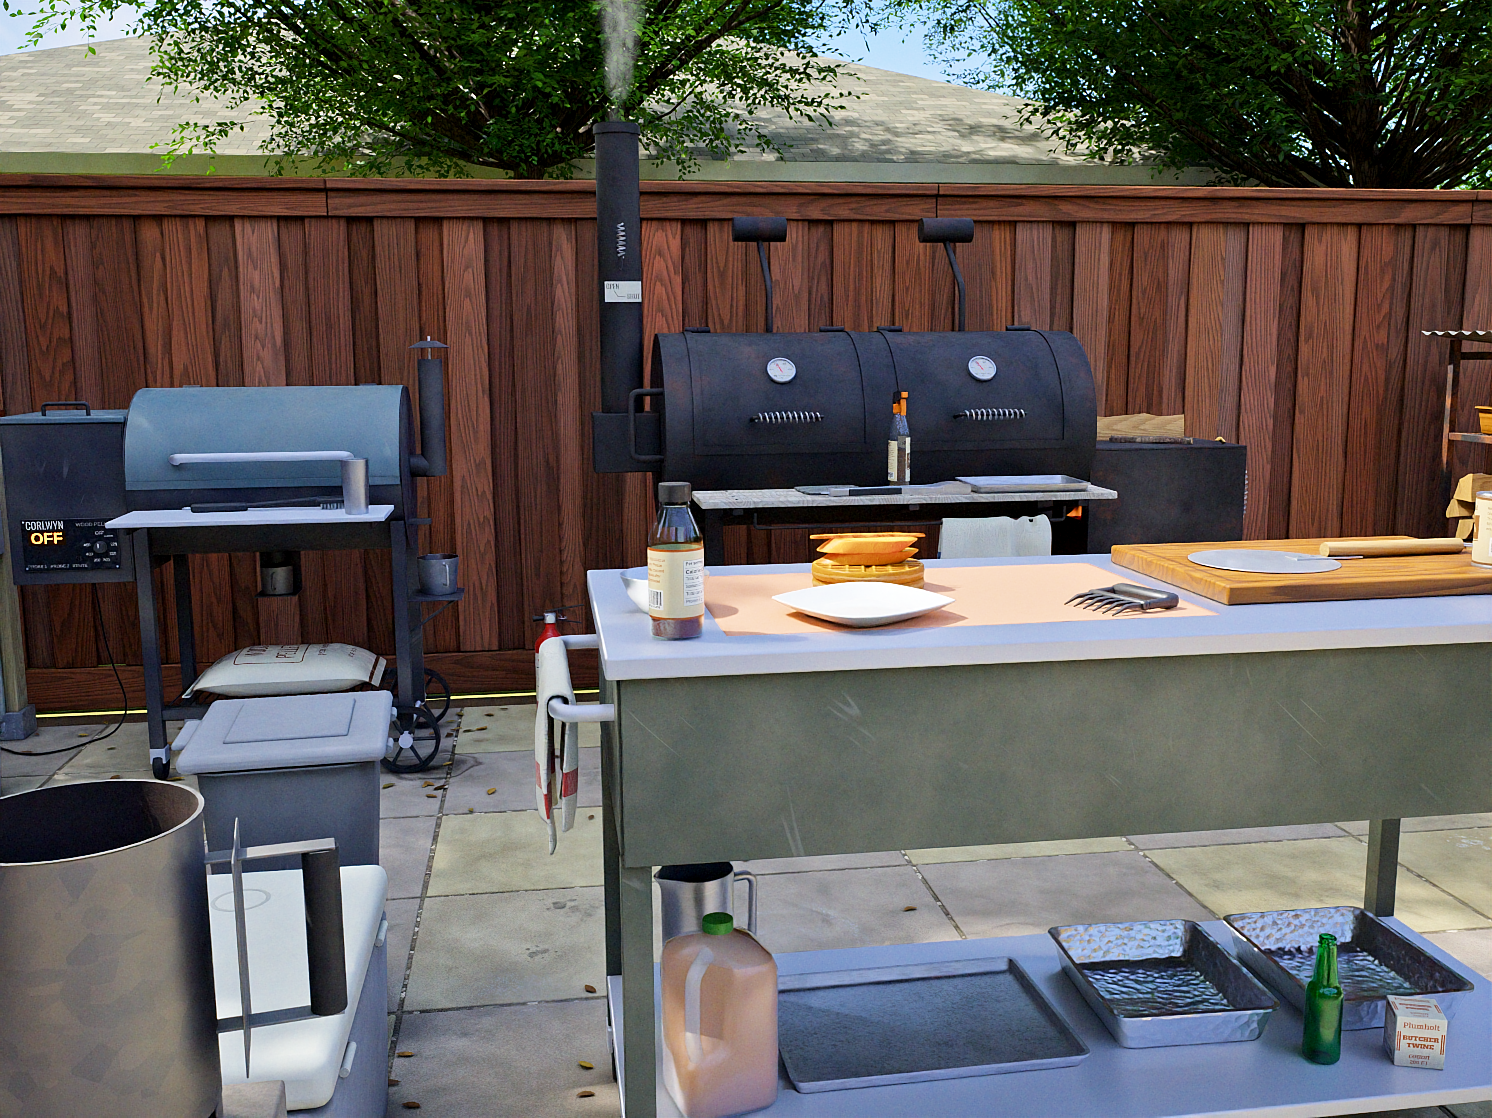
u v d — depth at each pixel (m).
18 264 4.625
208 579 4.865
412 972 2.828
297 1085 1.676
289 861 2.409
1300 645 1.826
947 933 2.996
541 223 4.851
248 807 2.373
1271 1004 2.143
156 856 1.028
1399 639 1.848
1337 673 1.858
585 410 4.975
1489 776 1.920
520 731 4.563
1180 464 4.337
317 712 2.570
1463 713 1.898
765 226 4.400
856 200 4.988
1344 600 2.016
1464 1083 2.021
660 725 1.724
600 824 3.684
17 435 3.872
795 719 1.750
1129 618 1.895
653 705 1.719
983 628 1.839
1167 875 3.319
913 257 5.073
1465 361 5.480
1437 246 5.383
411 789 3.980
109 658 4.875
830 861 3.412
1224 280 5.286
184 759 2.318
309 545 4.121
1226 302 5.301
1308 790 1.879
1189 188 5.149
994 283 5.150
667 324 4.971
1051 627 1.842
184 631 4.395
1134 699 1.818
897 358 4.190
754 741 1.746
